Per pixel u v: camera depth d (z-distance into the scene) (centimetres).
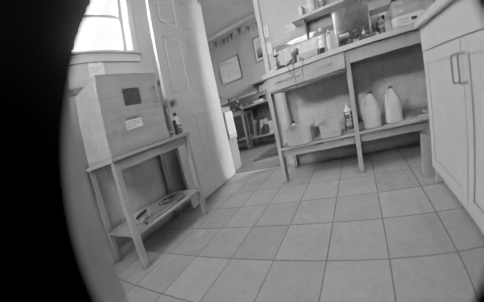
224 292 97.8
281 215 153.5
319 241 114.5
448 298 61.7
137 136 138.7
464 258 72.6
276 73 188.3
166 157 212.5
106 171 152.9
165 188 206.8
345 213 132.2
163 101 216.0
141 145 141.0
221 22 454.3
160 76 194.3
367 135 177.6
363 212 127.3
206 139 250.4
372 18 198.8
